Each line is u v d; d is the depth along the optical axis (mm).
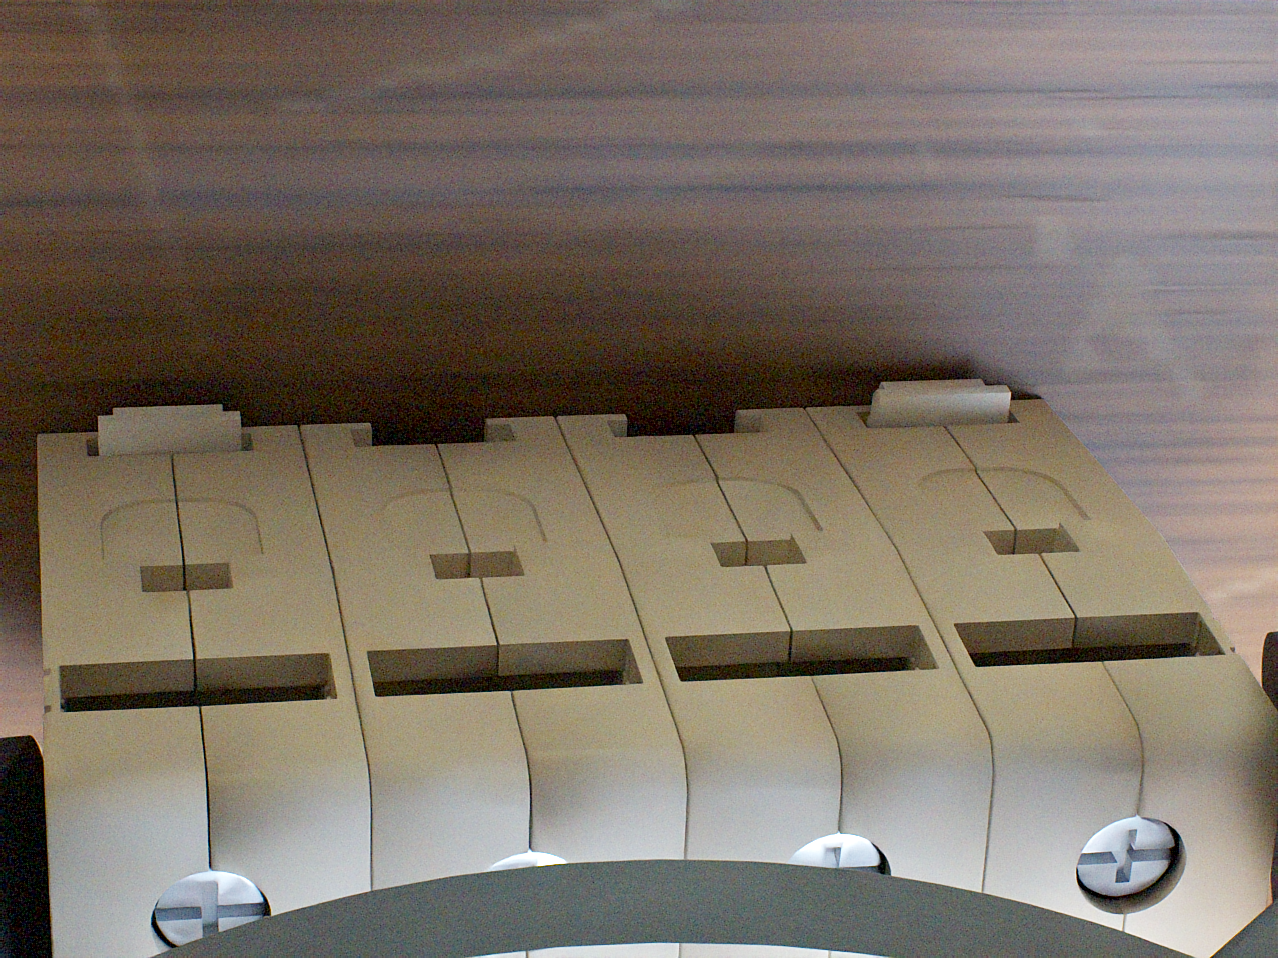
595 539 200
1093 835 183
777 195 215
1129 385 227
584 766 177
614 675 192
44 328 211
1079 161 218
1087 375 226
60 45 202
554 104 209
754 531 203
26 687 224
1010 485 211
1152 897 187
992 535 205
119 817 172
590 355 219
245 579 192
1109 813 183
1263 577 237
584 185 213
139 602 189
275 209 210
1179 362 227
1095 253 222
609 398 221
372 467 210
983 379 225
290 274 212
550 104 209
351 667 184
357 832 175
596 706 181
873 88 213
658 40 208
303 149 208
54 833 172
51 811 171
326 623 188
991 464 214
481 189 211
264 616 189
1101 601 195
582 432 217
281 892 176
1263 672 190
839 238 218
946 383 223
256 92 205
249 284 212
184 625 187
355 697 182
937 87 213
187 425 211
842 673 195
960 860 183
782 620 191
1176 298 225
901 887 84
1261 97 218
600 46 208
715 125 212
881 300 221
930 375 224
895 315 221
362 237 212
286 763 175
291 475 208
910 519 204
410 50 206
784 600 193
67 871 173
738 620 191
